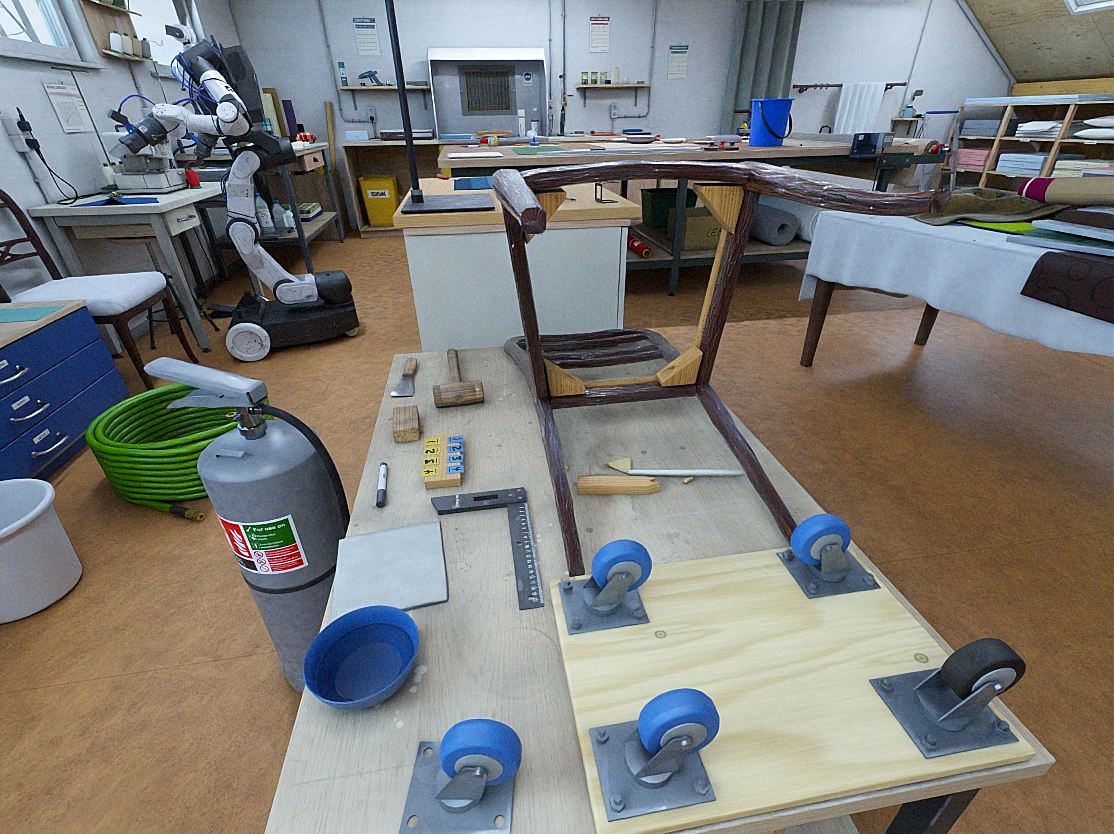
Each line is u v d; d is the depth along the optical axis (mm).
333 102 5403
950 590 1408
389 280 4128
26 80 2516
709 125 6094
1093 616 1334
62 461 1977
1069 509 1683
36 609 1379
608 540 808
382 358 2804
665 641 629
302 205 4934
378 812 499
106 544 1608
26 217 2350
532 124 5585
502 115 5603
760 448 1021
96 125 2947
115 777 1043
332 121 5481
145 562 1540
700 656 611
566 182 818
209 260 4045
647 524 838
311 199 5252
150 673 1234
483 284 1454
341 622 632
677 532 821
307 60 5203
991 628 1306
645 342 1499
